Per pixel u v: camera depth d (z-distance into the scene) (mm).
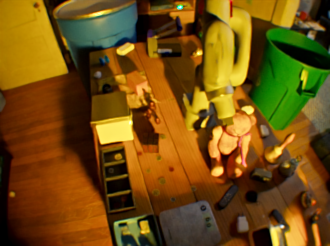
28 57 1889
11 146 1552
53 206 1232
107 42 1201
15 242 1009
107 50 1186
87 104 1892
